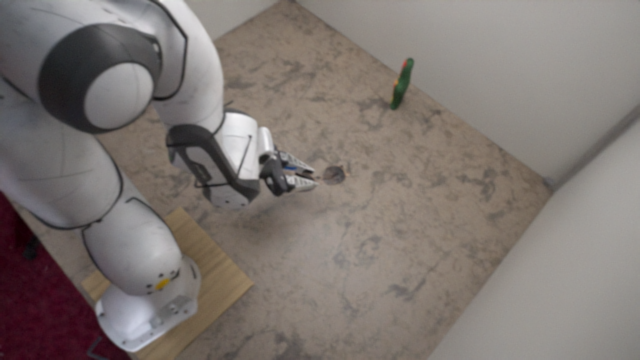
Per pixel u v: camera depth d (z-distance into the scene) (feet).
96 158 1.611
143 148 3.713
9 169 1.346
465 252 3.425
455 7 3.390
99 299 3.033
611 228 1.642
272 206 3.518
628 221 1.533
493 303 2.497
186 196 3.512
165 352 2.890
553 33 2.964
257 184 2.452
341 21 4.453
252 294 3.153
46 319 5.120
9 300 5.199
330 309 3.135
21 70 1.177
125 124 1.341
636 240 1.336
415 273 3.312
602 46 2.788
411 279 3.287
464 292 3.262
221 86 1.918
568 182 3.512
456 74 3.805
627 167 2.147
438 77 3.979
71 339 5.029
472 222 3.562
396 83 3.793
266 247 3.340
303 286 3.207
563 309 1.439
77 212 1.651
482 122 3.937
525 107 3.504
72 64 1.121
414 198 3.640
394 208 3.581
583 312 1.275
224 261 3.230
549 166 3.702
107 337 5.067
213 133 1.931
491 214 3.611
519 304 1.978
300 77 4.234
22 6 1.175
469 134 4.018
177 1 1.522
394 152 3.861
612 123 3.062
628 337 0.955
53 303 5.217
